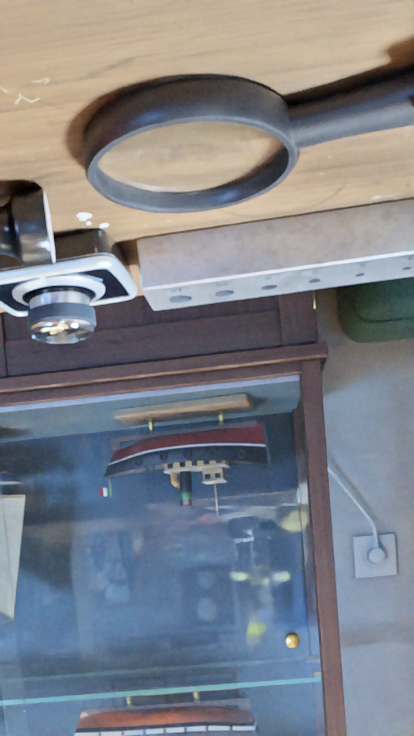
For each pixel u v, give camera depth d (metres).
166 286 0.436
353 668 1.770
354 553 1.737
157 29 0.269
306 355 1.314
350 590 1.754
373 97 0.304
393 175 0.389
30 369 1.365
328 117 0.311
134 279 0.497
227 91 0.296
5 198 0.378
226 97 0.296
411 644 1.755
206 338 1.336
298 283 0.448
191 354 1.341
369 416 1.715
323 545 1.353
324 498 1.346
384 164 0.377
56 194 0.378
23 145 0.333
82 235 0.419
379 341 1.616
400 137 0.353
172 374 1.343
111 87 0.298
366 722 1.779
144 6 0.257
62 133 0.326
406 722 1.772
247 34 0.275
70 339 0.461
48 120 0.316
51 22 0.261
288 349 1.315
